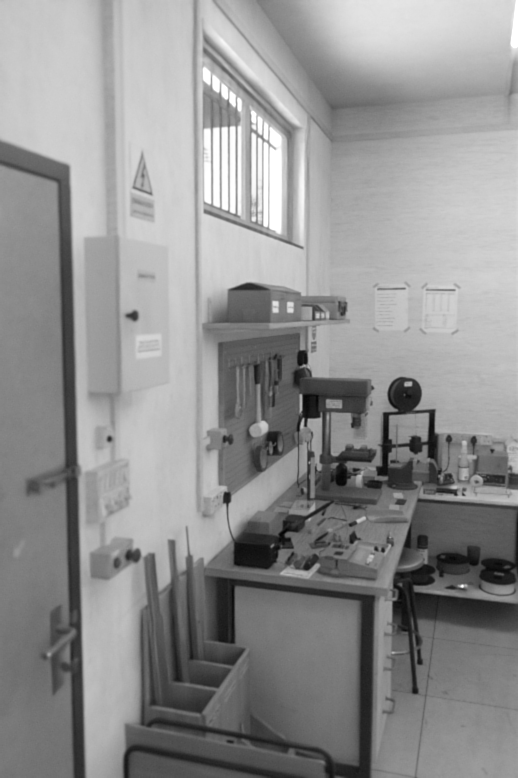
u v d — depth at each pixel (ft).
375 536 9.378
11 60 4.662
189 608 7.638
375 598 7.949
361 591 7.705
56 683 5.402
